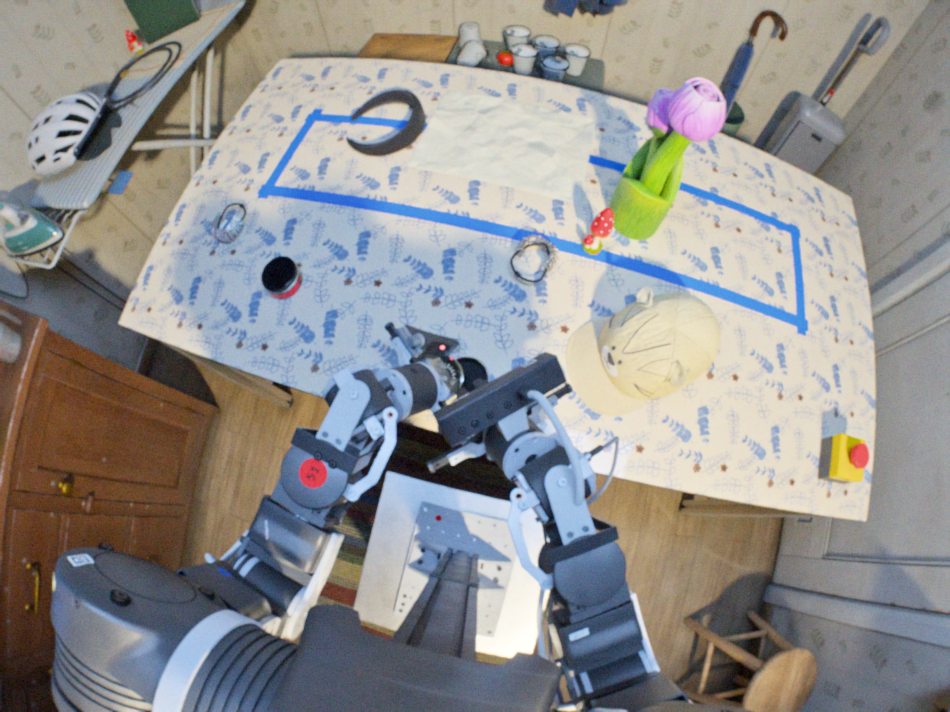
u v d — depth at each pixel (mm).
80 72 706
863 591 734
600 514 1287
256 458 1335
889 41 697
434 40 1310
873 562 744
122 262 1180
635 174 611
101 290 1106
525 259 660
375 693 137
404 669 169
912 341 789
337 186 705
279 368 612
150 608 141
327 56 1487
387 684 149
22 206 687
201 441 1258
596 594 327
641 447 578
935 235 684
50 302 883
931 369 701
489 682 174
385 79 791
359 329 629
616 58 1277
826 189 727
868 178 978
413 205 690
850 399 591
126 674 110
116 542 844
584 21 1161
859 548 826
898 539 686
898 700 443
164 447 1066
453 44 1304
